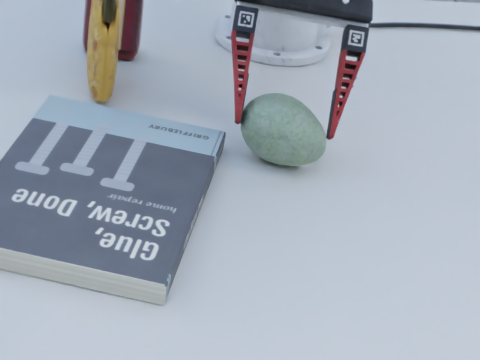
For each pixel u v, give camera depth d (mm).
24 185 758
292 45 1048
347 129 945
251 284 725
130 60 1003
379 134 946
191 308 692
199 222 781
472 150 945
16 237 702
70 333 654
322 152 850
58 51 998
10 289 683
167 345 657
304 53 1052
